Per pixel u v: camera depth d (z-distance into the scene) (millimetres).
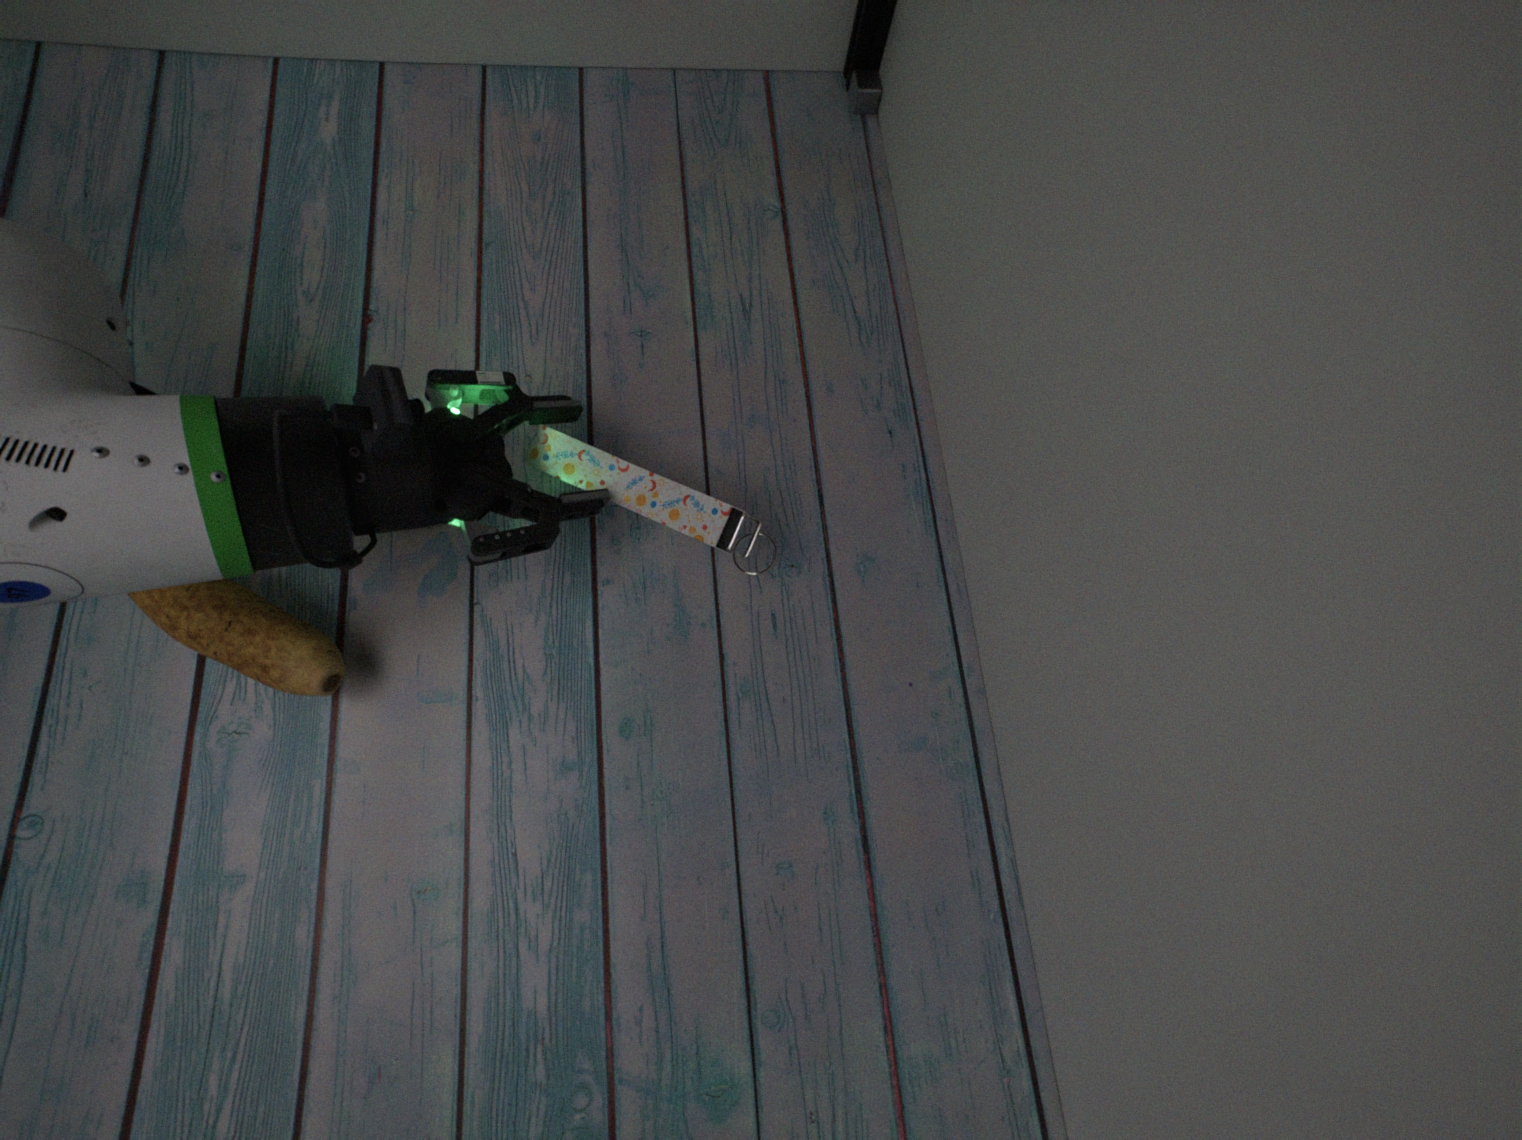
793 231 683
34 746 495
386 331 612
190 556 368
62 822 483
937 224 599
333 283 621
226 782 499
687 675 550
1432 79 220
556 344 623
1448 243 217
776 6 681
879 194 706
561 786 518
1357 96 241
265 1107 448
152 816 489
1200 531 322
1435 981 236
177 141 649
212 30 662
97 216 619
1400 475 233
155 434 352
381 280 627
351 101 681
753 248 672
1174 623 343
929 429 632
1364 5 239
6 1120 437
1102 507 395
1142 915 383
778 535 590
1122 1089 413
